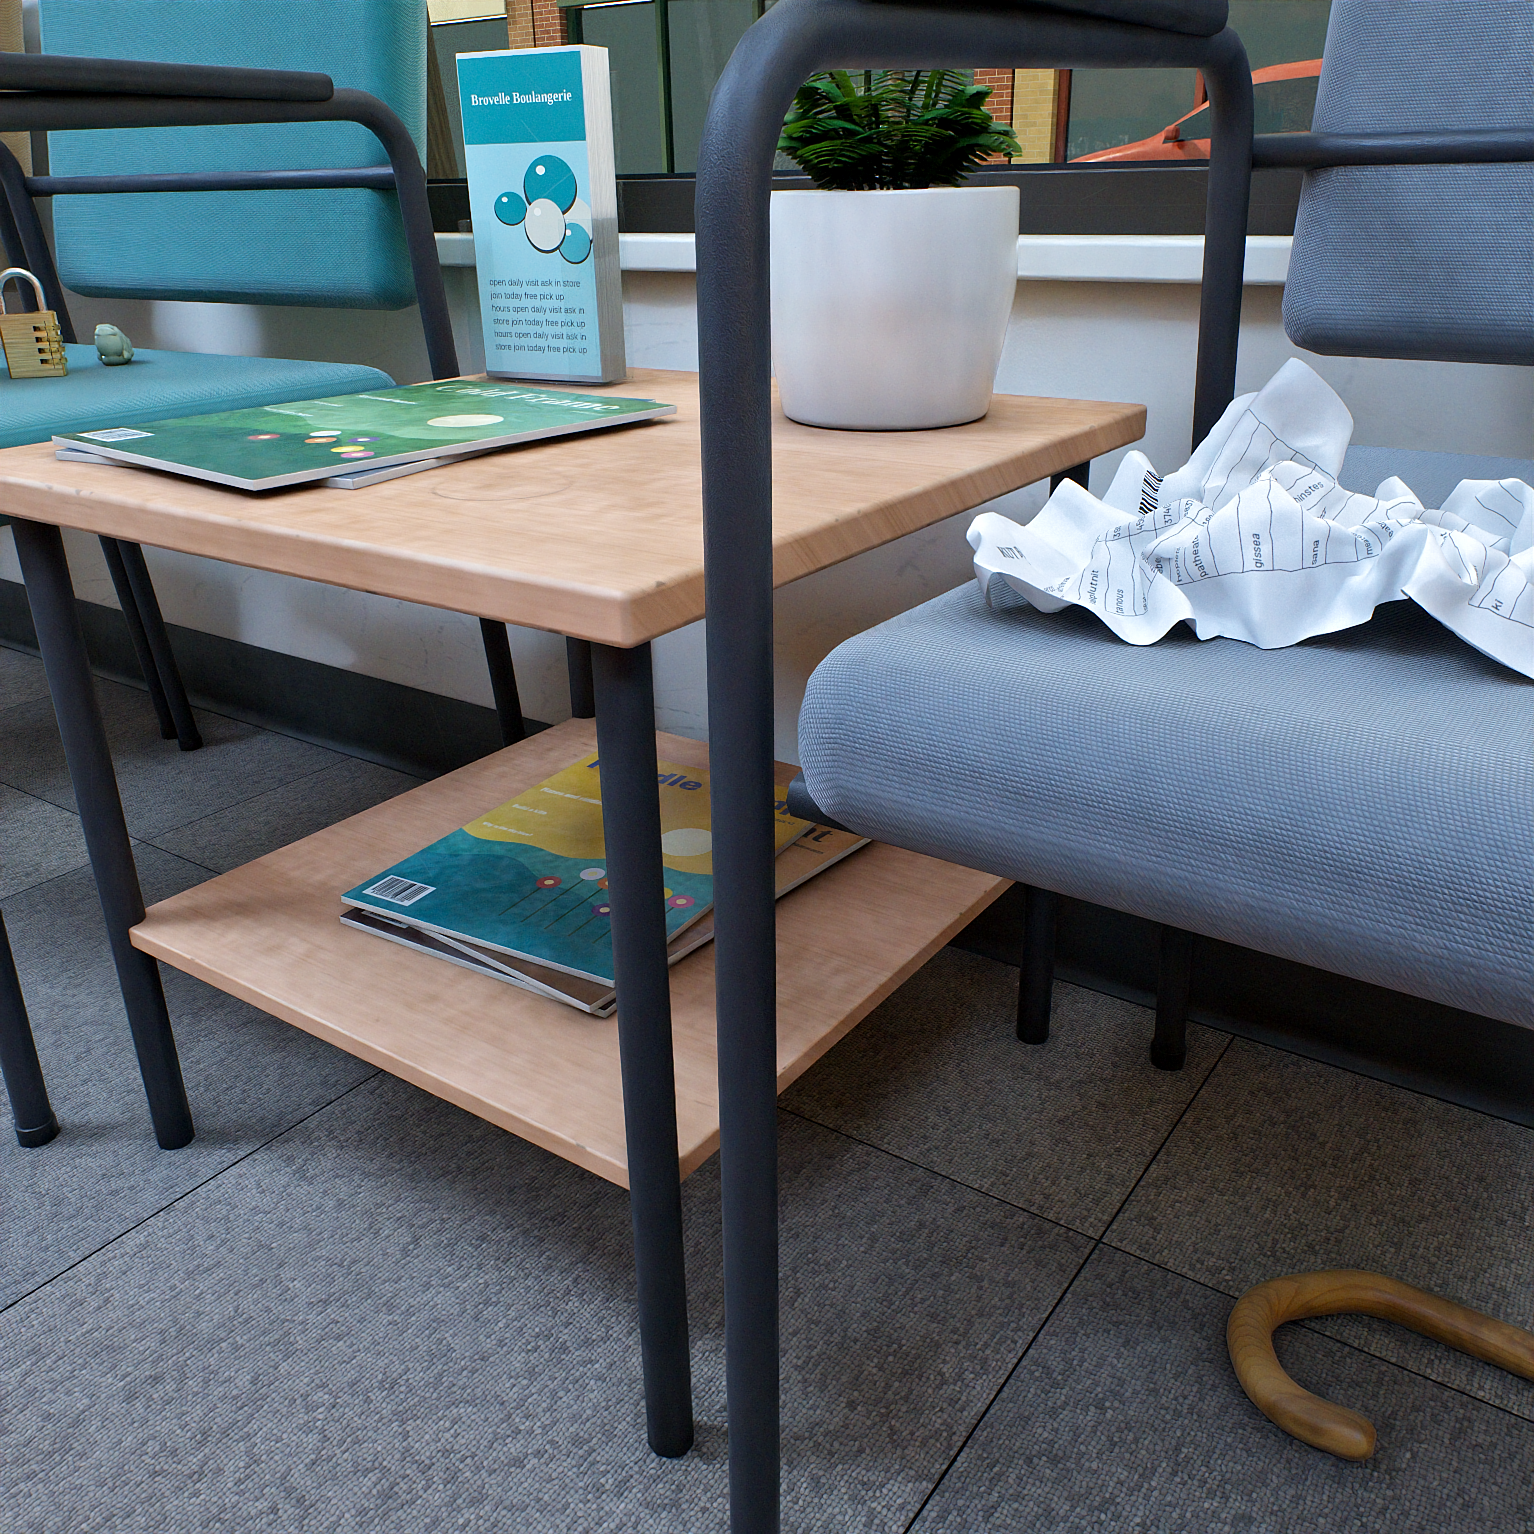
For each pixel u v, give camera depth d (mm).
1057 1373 733
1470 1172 874
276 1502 669
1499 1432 694
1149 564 414
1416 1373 734
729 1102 507
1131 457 499
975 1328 763
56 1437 707
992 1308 776
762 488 422
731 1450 577
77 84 799
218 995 1094
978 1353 746
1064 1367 736
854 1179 878
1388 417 830
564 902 841
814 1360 744
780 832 927
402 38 1043
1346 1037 975
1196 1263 805
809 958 804
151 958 871
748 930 477
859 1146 908
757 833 464
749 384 408
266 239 1139
